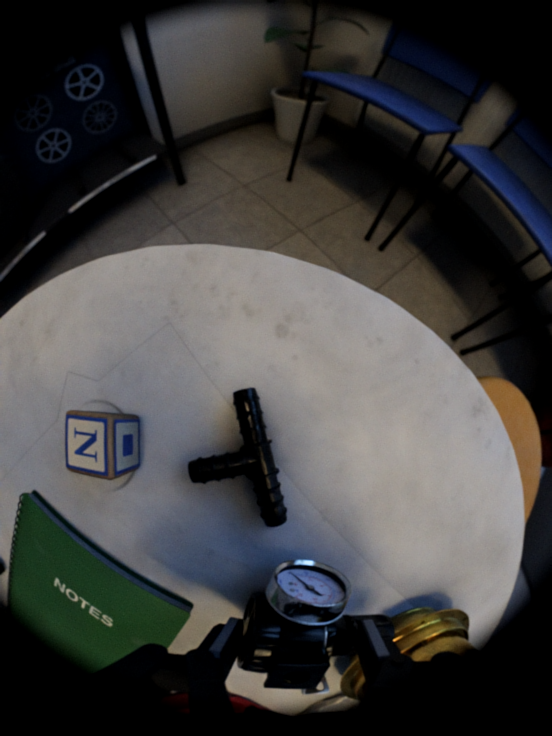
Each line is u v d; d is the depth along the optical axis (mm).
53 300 154
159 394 141
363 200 845
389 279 755
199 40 418
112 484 126
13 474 120
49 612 81
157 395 141
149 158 636
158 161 869
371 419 141
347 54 539
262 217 798
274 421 139
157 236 773
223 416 139
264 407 141
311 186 850
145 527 121
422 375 148
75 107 418
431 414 142
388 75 489
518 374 693
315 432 138
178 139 839
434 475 132
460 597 103
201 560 117
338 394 144
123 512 122
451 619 78
